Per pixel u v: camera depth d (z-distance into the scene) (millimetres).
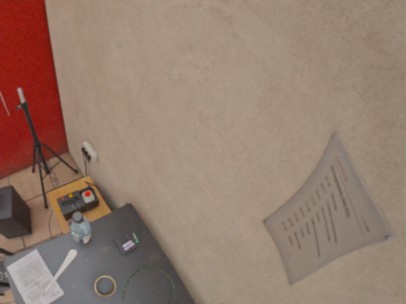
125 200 1007
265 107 165
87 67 751
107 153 991
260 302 196
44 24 914
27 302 547
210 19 165
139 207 857
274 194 193
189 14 199
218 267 403
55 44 992
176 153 467
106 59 578
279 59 74
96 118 930
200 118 335
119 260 640
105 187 1287
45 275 618
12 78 1151
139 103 533
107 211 1121
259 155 216
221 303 388
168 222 639
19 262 653
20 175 1934
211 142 331
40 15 844
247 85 184
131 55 447
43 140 1803
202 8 159
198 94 309
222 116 274
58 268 635
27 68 1144
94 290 536
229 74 210
